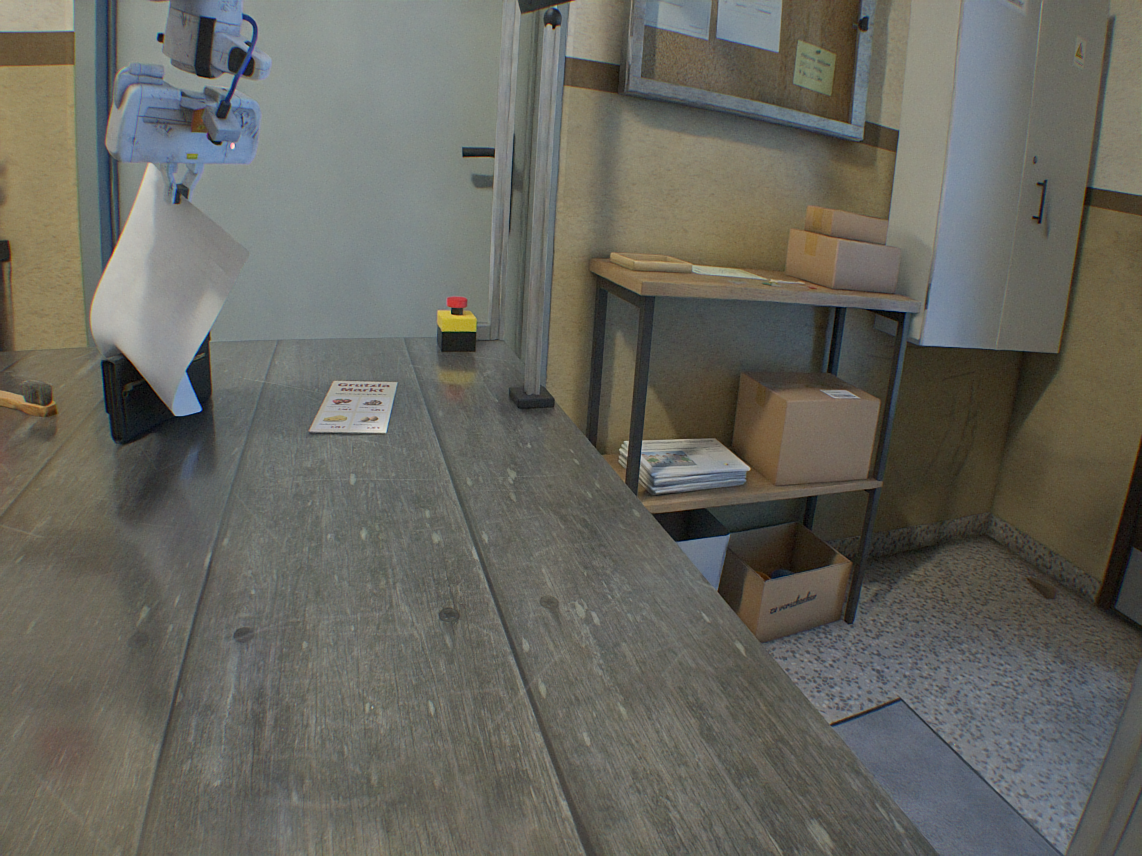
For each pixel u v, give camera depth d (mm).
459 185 1672
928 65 1845
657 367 1901
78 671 416
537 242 977
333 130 1524
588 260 1741
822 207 1959
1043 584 2282
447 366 1184
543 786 399
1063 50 1886
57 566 520
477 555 633
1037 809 1367
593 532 696
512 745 426
